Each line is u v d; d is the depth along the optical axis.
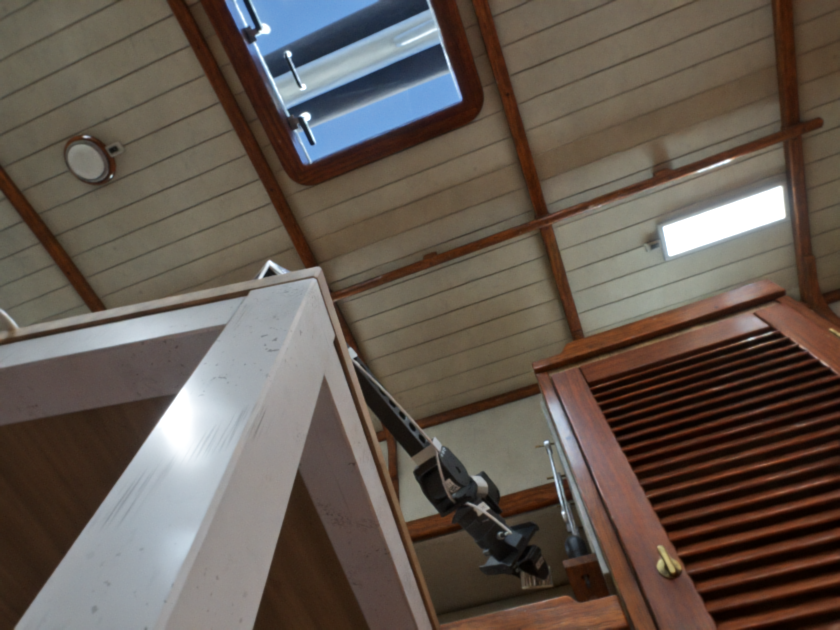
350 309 1.607
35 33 1.265
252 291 0.260
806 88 1.329
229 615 0.122
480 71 1.317
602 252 1.518
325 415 0.257
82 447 0.312
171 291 1.590
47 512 0.338
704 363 0.927
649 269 1.535
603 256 1.523
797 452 0.717
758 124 1.367
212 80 1.299
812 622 0.992
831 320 1.453
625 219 1.477
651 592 0.623
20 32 1.264
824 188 1.431
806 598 1.030
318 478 0.277
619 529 0.710
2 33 1.264
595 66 1.311
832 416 0.737
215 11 1.231
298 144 1.431
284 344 0.199
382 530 0.300
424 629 0.365
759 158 1.402
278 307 0.233
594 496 0.784
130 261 1.548
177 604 0.105
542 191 1.448
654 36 1.281
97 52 1.290
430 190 1.450
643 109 1.354
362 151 1.387
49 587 0.113
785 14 1.236
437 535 1.397
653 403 1.158
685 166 1.366
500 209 1.471
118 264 1.555
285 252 1.532
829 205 1.449
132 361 0.242
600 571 0.771
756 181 1.430
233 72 1.313
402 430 0.864
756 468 0.713
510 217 1.482
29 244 1.525
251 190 1.454
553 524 1.376
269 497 0.157
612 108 1.353
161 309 0.269
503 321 1.612
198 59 1.277
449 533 1.391
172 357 0.241
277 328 0.213
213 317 0.244
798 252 1.484
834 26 1.268
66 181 1.439
